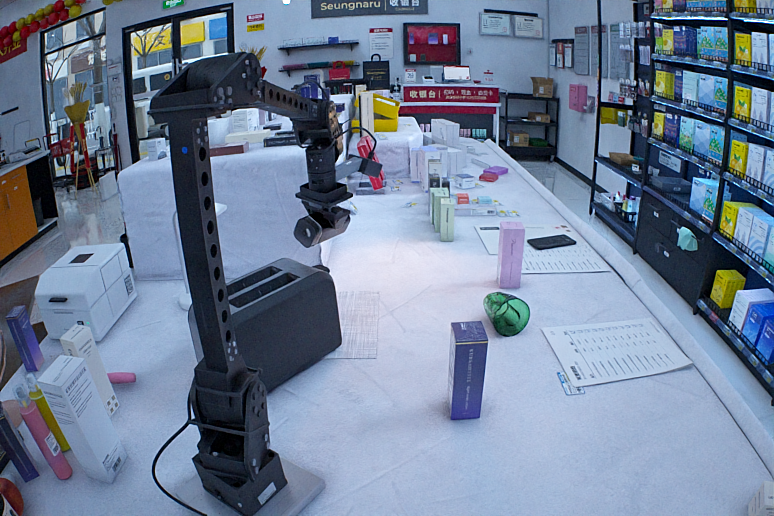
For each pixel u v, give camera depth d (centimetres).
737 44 171.3
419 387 86.7
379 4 542.7
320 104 86.5
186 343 99.7
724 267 233.9
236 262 127.8
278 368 84.3
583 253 138.9
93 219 443.5
